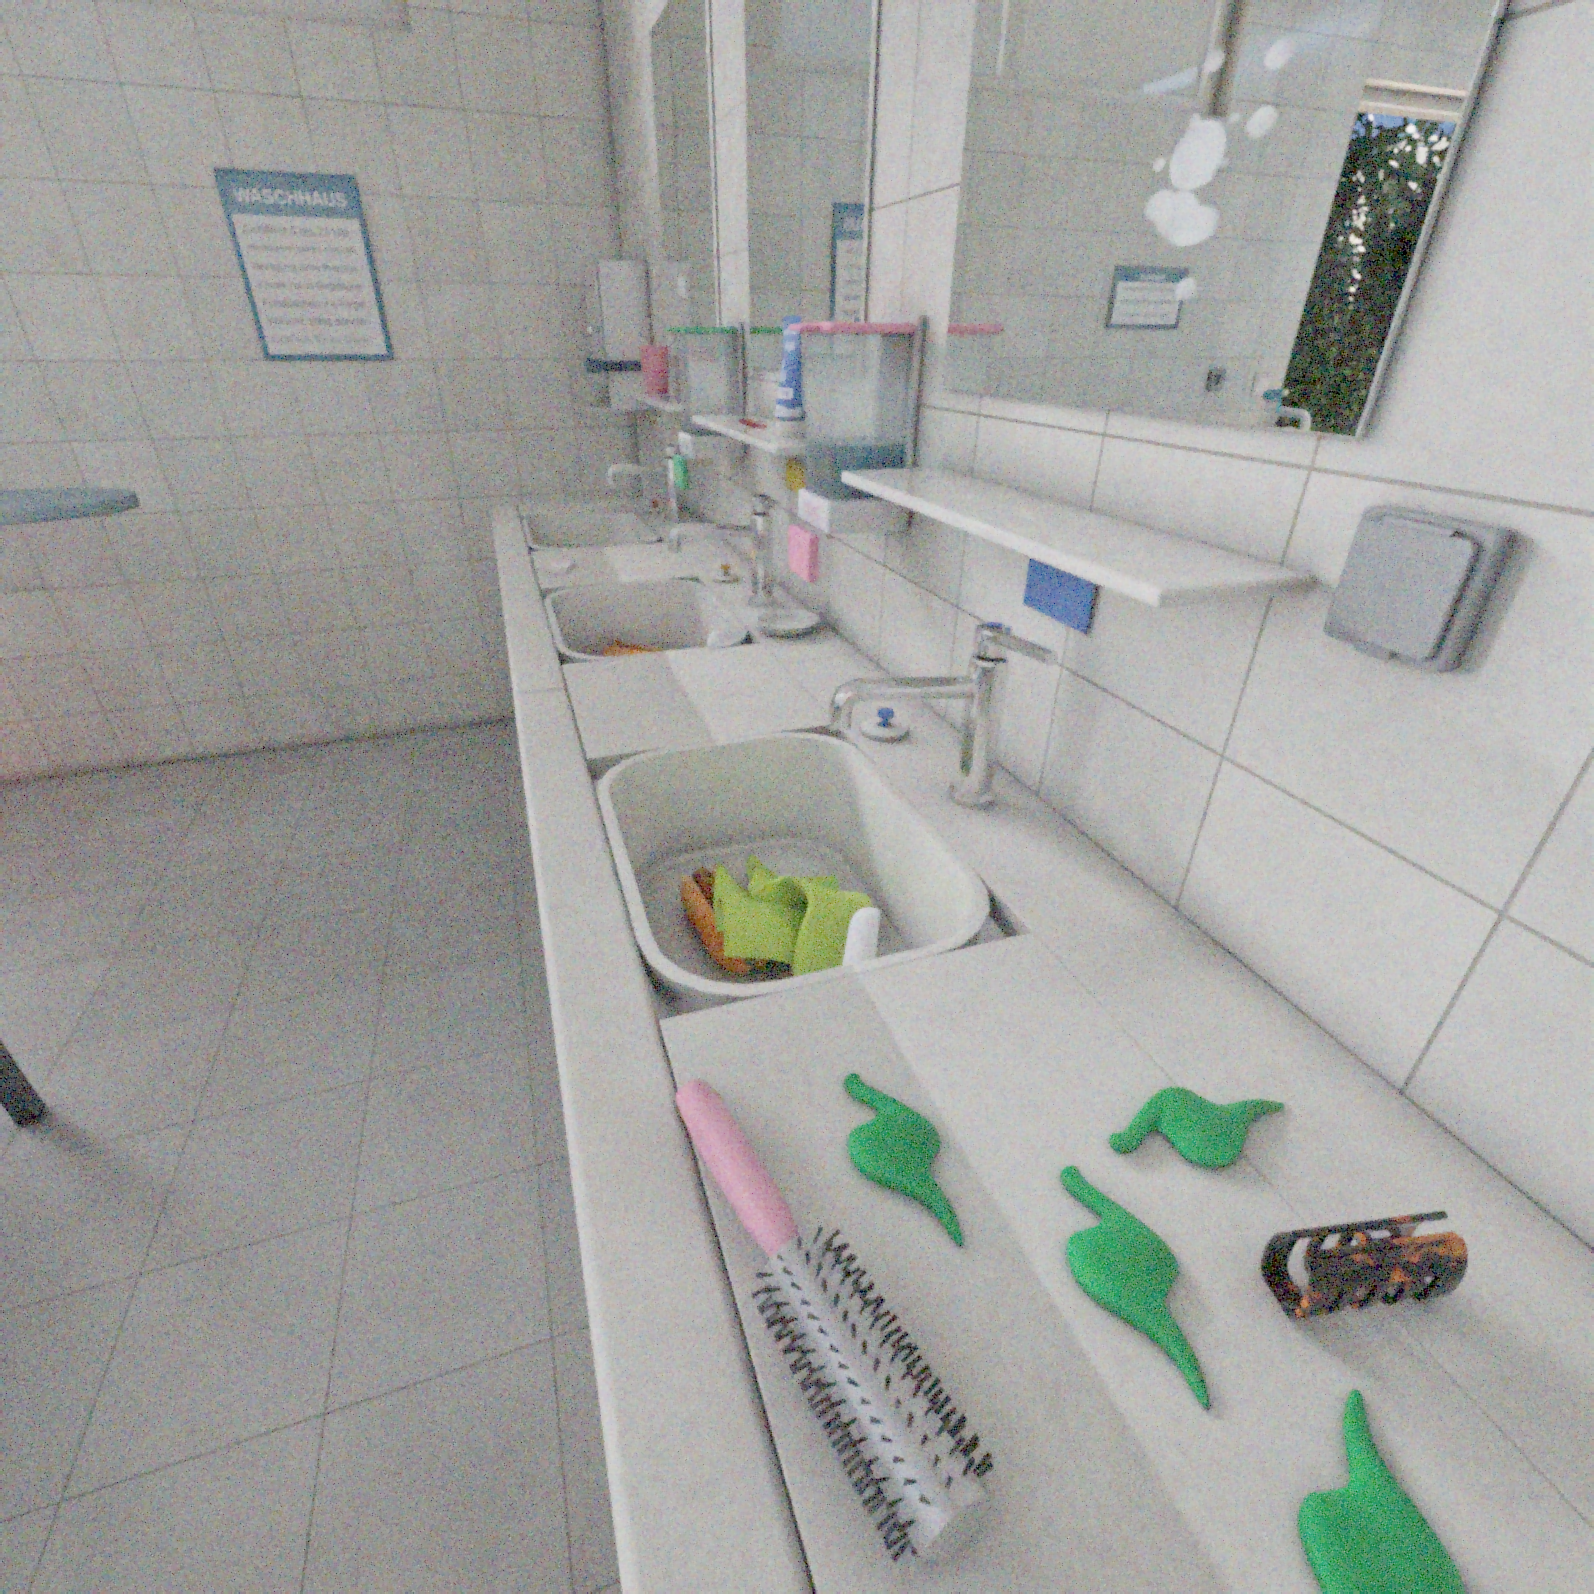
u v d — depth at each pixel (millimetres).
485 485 2663
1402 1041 503
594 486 2773
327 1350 1163
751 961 796
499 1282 1248
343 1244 1298
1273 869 574
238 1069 1605
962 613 920
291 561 2587
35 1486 1023
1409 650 444
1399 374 444
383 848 2296
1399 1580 299
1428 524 425
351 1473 1037
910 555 1016
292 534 2553
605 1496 1018
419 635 2819
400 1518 998
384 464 2544
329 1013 1739
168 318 2217
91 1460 1047
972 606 897
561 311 2502
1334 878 530
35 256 2078
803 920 815
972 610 899
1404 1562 302
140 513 2402
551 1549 974
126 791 2571
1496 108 384
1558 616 393
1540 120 370
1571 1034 416
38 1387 1119
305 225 2212
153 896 2094
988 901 678
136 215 2102
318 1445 1063
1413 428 442
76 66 1948
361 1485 1026
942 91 798
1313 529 505
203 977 1833
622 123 2184
